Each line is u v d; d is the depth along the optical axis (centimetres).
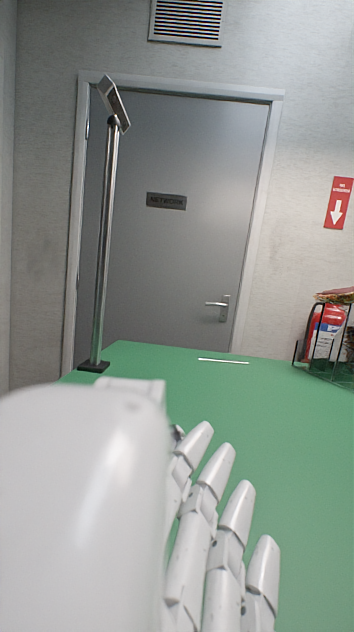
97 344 46.9
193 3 92.1
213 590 7.2
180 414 33.2
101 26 95.6
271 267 106.1
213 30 93.4
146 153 102.0
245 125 98.4
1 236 104.5
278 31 92.6
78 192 104.6
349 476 24.3
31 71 99.4
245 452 26.2
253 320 110.1
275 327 110.0
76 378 41.6
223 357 76.3
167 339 113.8
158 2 93.1
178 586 6.0
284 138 98.2
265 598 8.1
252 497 10.9
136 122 100.4
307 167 99.3
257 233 103.0
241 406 38.7
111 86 36.8
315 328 97.4
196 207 104.2
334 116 96.0
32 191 106.7
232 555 8.5
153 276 109.7
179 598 5.8
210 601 7.0
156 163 102.4
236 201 103.0
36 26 96.8
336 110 95.6
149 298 111.3
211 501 9.5
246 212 103.4
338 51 92.6
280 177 100.4
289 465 24.9
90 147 102.9
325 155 98.3
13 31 96.2
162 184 103.5
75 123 101.6
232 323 111.0
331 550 16.1
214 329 111.9
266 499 19.9
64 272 111.4
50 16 96.0
